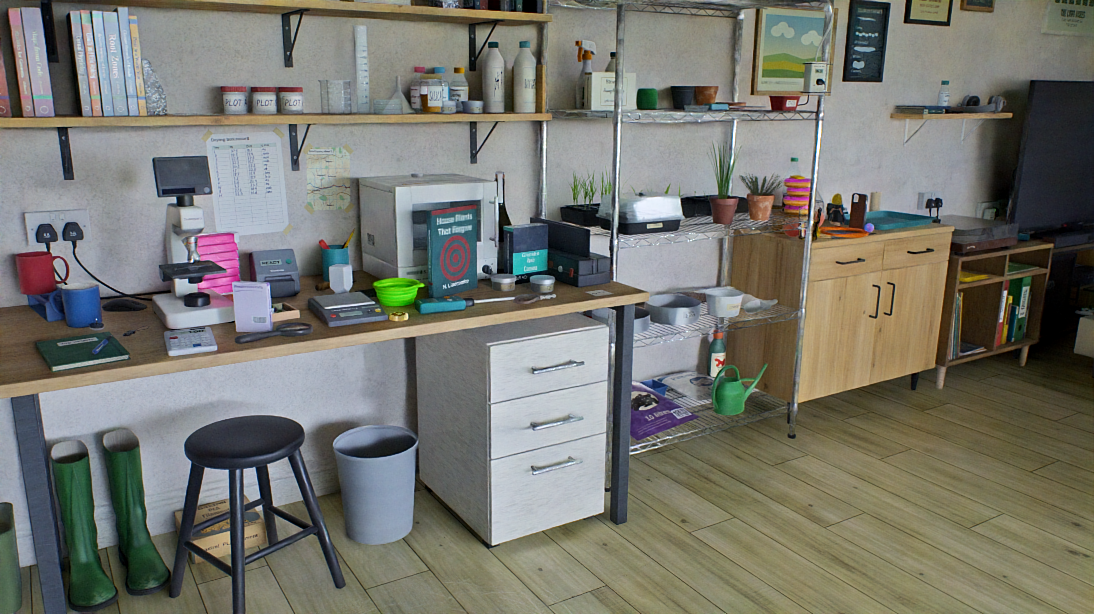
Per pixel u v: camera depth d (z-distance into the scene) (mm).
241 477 2060
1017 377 4046
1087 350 4014
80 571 2232
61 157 2223
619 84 2526
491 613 2187
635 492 2853
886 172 3993
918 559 2459
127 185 2322
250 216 2511
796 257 3258
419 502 2771
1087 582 2350
